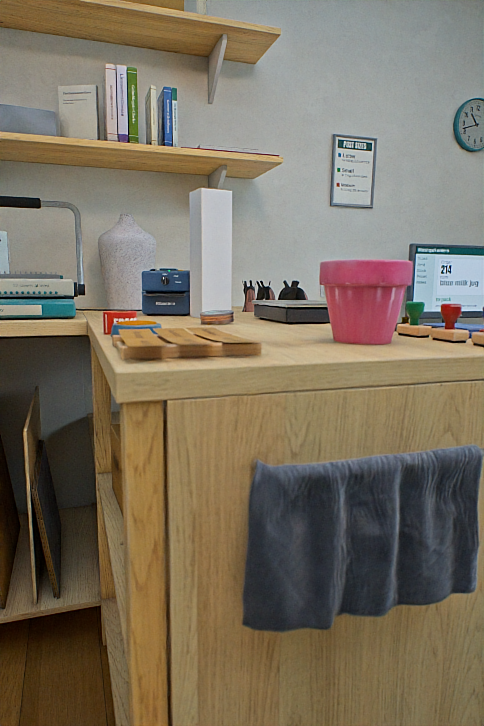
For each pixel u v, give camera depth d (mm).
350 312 784
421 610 733
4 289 1396
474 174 2375
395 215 2280
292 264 2163
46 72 1773
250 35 1754
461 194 2370
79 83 1810
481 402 710
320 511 591
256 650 657
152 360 622
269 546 566
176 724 637
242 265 2096
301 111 2075
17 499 1922
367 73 2138
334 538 592
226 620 636
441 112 2273
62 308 1289
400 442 677
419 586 647
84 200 1873
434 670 759
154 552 601
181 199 1980
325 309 1202
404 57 2178
